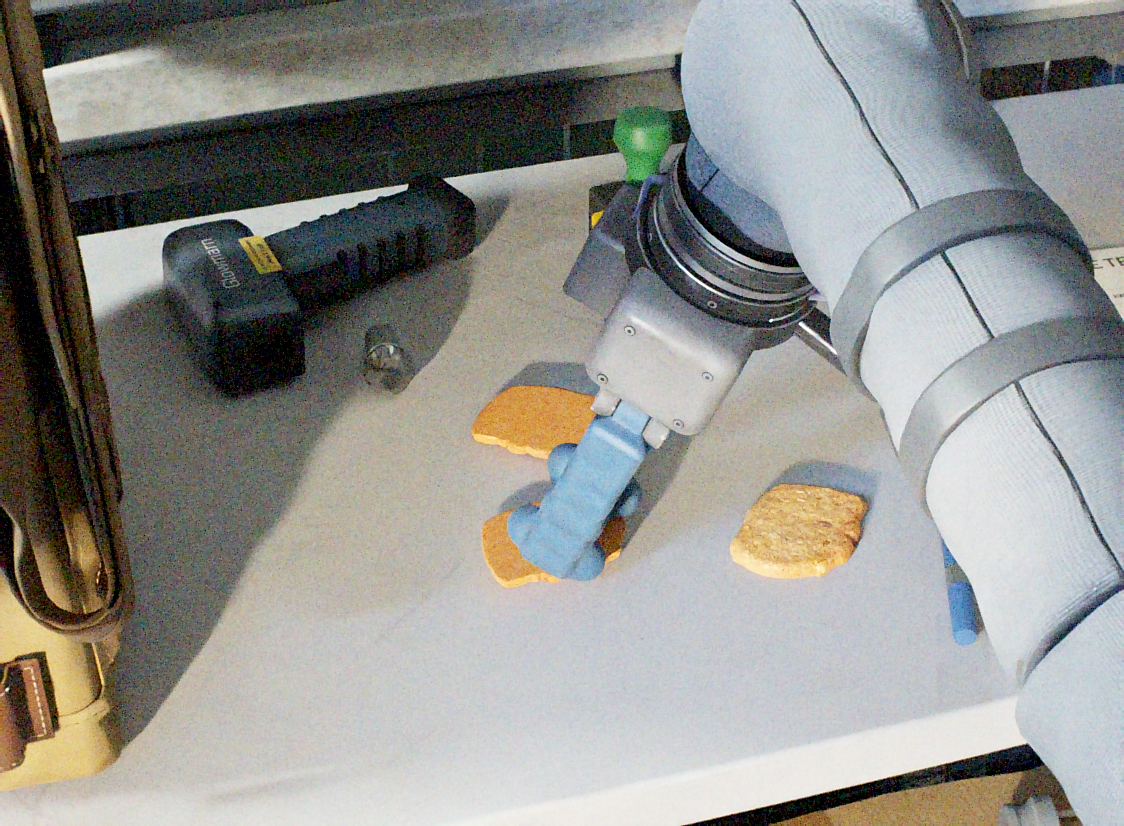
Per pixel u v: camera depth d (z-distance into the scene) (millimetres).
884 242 595
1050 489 541
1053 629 526
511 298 1047
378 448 950
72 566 729
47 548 709
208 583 876
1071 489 537
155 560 888
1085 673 507
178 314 1014
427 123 1121
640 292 721
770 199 661
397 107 1113
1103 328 569
